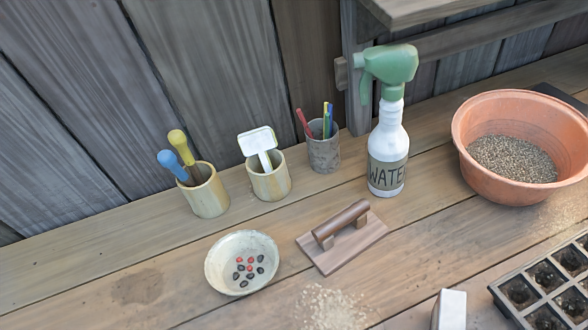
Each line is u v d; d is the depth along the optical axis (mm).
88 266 641
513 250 643
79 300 605
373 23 555
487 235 661
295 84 716
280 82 697
